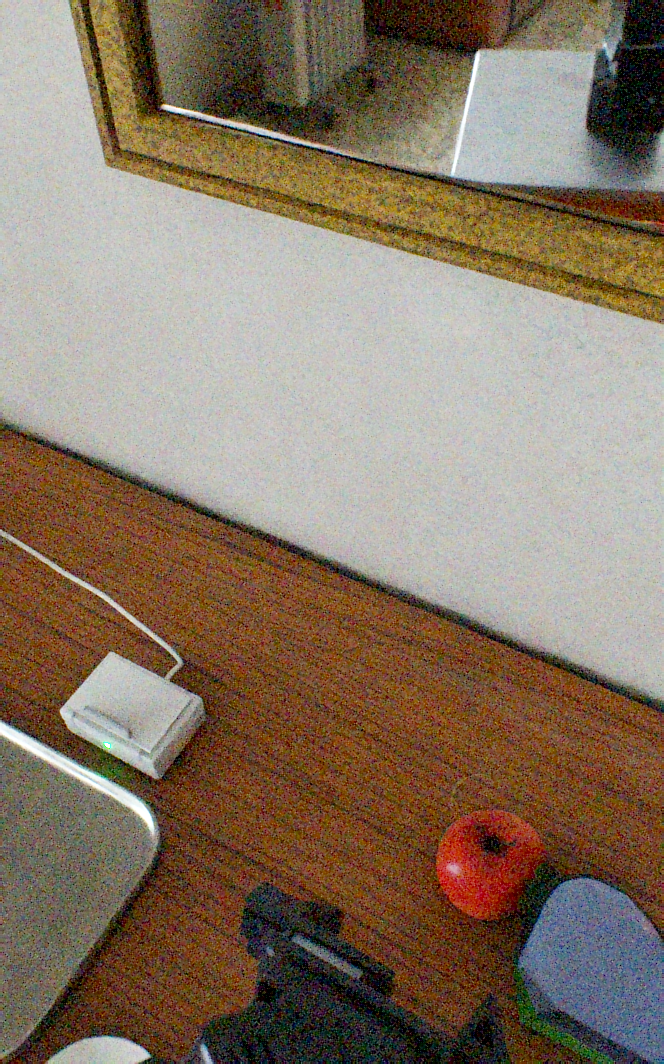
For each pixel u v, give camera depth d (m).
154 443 0.872
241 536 0.864
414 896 0.649
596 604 0.706
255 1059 0.370
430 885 0.653
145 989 0.620
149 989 0.620
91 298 0.779
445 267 0.578
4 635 0.807
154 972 0.627
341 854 0.671
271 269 0.654
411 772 0.707
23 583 0.842
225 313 0.707
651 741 0.713
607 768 0.701
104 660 0.747
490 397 0.627
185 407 0.811
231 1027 0.376
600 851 0.662
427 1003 0.606
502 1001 0.604
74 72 0.630
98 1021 0.609
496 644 0.775
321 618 0.801
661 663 0.712
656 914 0.633
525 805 0.686
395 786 0.701
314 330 0.671
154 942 0.639
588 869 0.655
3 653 0.796
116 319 0.780
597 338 0.556
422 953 0.625
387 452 0.715
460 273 0.575
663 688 0.730
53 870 0.671
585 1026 0.534
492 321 0.586
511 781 0.699
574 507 0.653
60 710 0.720
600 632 0.725
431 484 0.713
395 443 0.704
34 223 0.754
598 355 0.563
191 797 0.704
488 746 0.718
